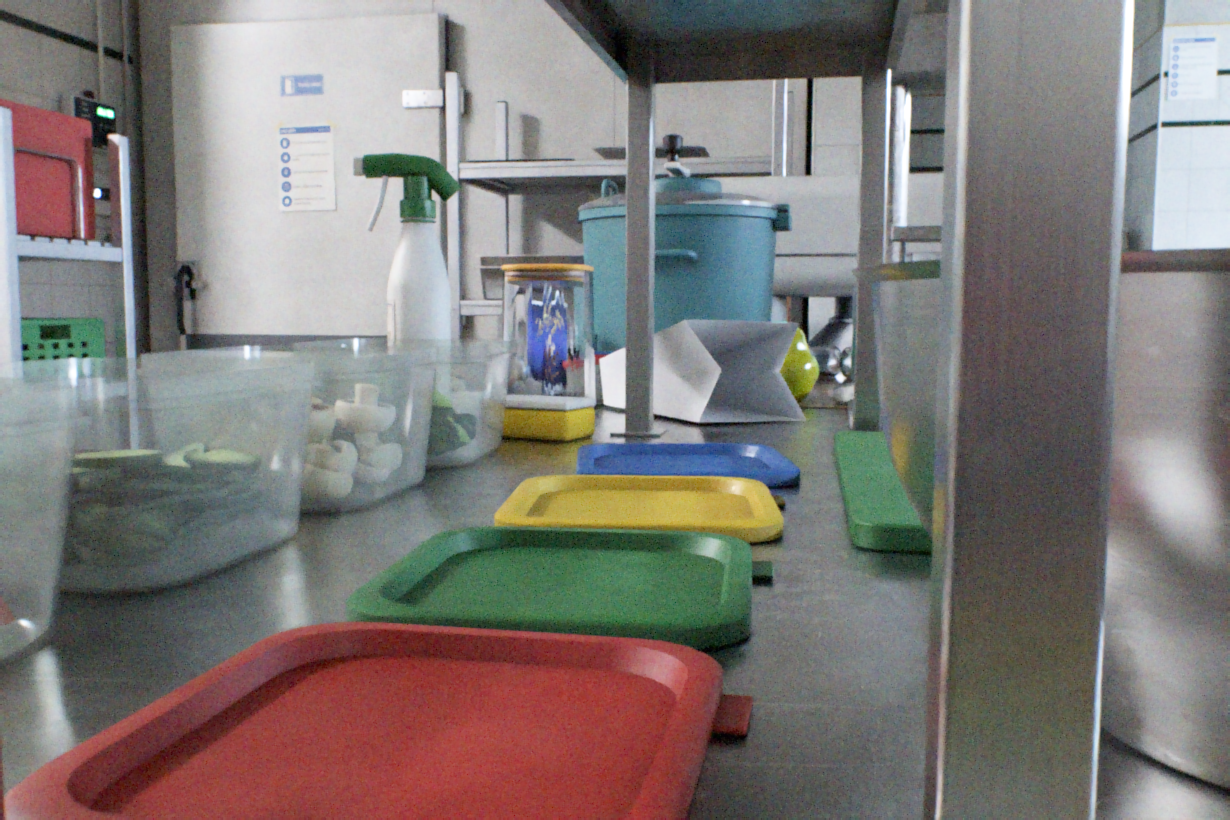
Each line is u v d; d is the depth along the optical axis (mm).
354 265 4009
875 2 922
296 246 4045
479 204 3984
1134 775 313
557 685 379
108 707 364
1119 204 176
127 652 421
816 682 390
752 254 1840
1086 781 184
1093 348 178
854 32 1023
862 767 318
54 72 3776
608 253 1851
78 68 3895
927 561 575
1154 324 241
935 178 2267
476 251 4002
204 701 348
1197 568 247
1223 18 5497
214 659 413
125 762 308
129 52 4171
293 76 3988
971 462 183
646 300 1118
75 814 263
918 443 317
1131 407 248
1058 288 178
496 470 886
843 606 488
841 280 2307
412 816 281
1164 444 243
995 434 182
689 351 1257
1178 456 242
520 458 956
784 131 3176
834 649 427
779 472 808
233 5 4094
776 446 1043
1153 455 246
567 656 399
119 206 2921
